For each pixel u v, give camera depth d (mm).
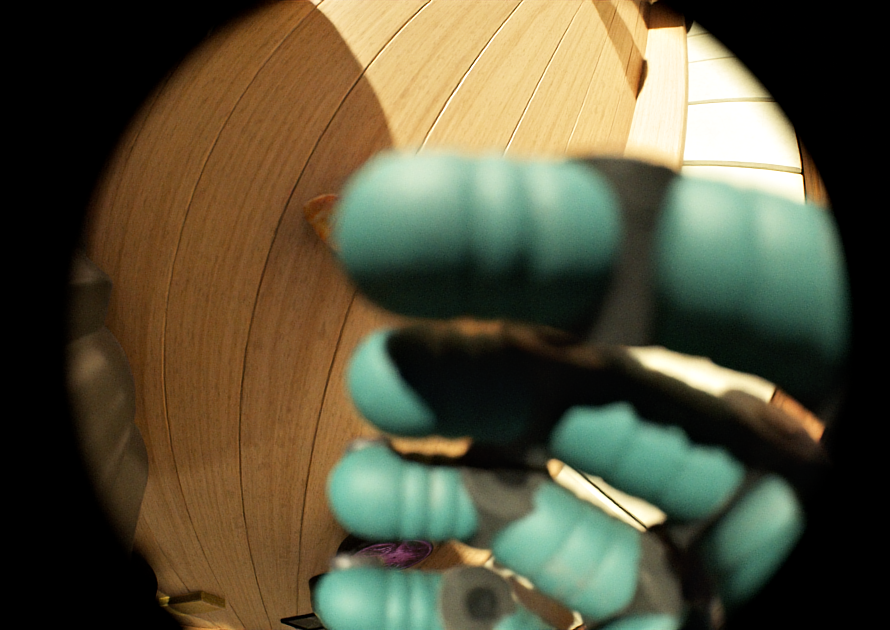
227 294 83
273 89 58
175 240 62
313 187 87
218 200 68
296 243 93
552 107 125
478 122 109
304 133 75
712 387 109
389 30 65
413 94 88
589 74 125
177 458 83
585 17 97
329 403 127
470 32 81
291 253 93
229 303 85
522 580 167
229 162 64
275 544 136
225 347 89
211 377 88
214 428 94
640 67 148
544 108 123
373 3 53
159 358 70
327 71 65
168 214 56
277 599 158
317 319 110
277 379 108
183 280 70
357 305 118
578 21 97
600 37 112
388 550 151
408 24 67
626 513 133
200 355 83
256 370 101
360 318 121
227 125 56
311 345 112
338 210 81
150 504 73
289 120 69
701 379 117
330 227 82
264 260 88
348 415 135
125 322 55
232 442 102
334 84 70
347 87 74
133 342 60
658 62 129
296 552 149
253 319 93
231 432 100
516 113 116
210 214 68
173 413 79
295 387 114
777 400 67
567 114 132
